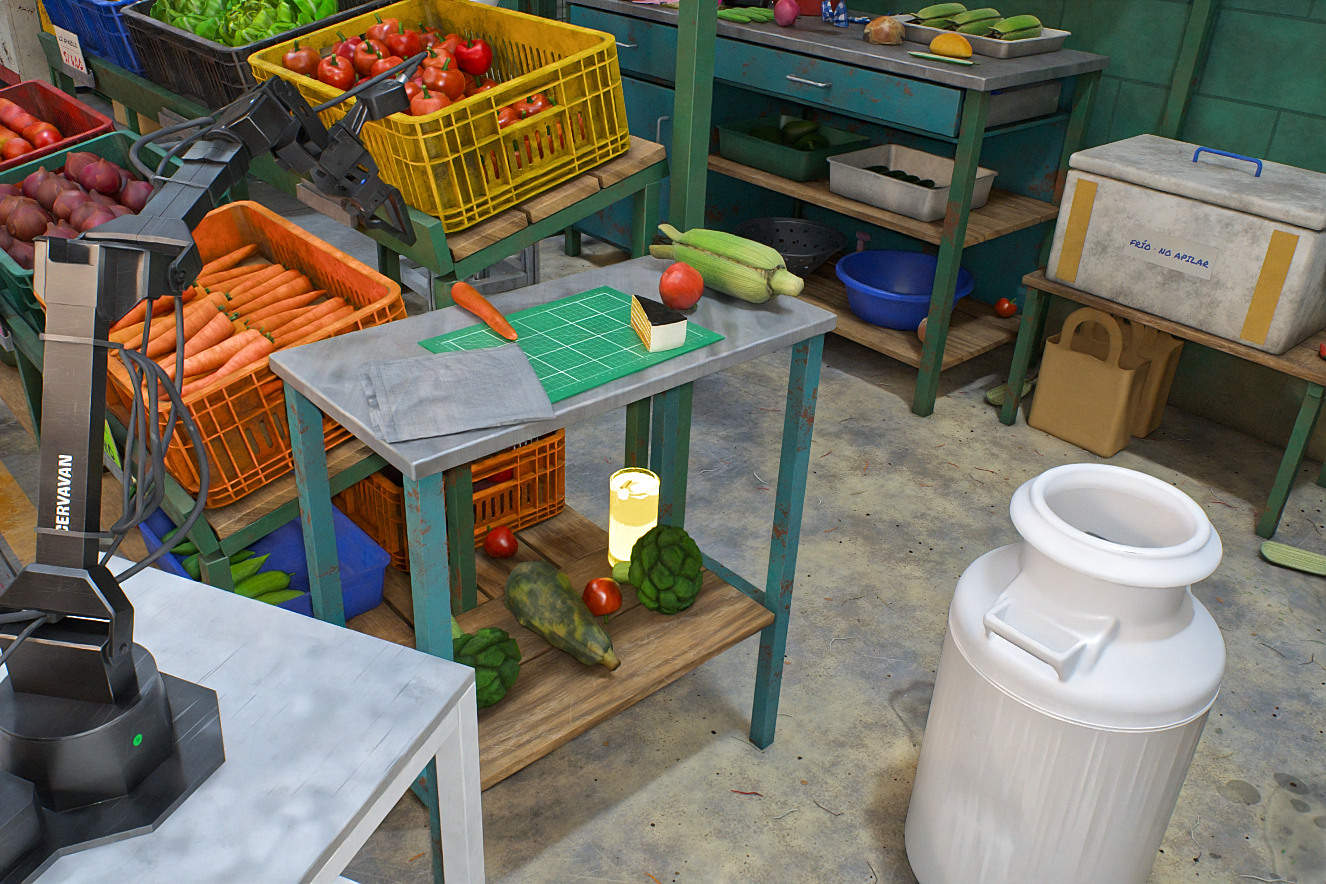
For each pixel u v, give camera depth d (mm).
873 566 2281
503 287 3241
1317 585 2291
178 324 1044
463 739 1084
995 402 2936
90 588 867
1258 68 2601
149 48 2086
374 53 1697
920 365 2835
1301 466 2739
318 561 1396
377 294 1555
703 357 1324
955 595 1439
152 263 873
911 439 2772
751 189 3489
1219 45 2650
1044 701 1294
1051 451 2749
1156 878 1618
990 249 3184
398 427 1130
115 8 2146
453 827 1145
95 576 874
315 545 1383
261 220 1782
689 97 1607
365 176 1157
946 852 1491
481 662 1394
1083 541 1259
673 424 1762
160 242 928
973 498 2536
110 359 1454
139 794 906
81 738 866
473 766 1121
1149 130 2833
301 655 1078
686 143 1639
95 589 867
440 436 1127
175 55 2002
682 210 1689
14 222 1868
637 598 1696
